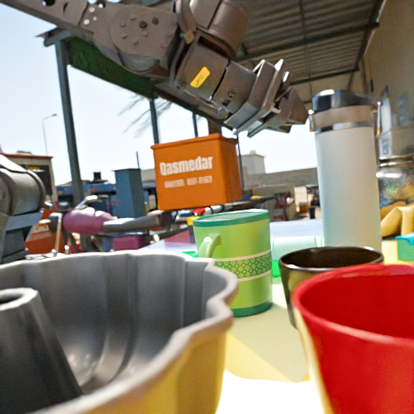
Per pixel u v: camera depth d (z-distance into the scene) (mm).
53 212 3670
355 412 118
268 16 3670
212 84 397
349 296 183
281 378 239
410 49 2947
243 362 269
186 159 2058
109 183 7663
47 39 3333
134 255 281
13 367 156
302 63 5410
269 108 379
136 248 2391
